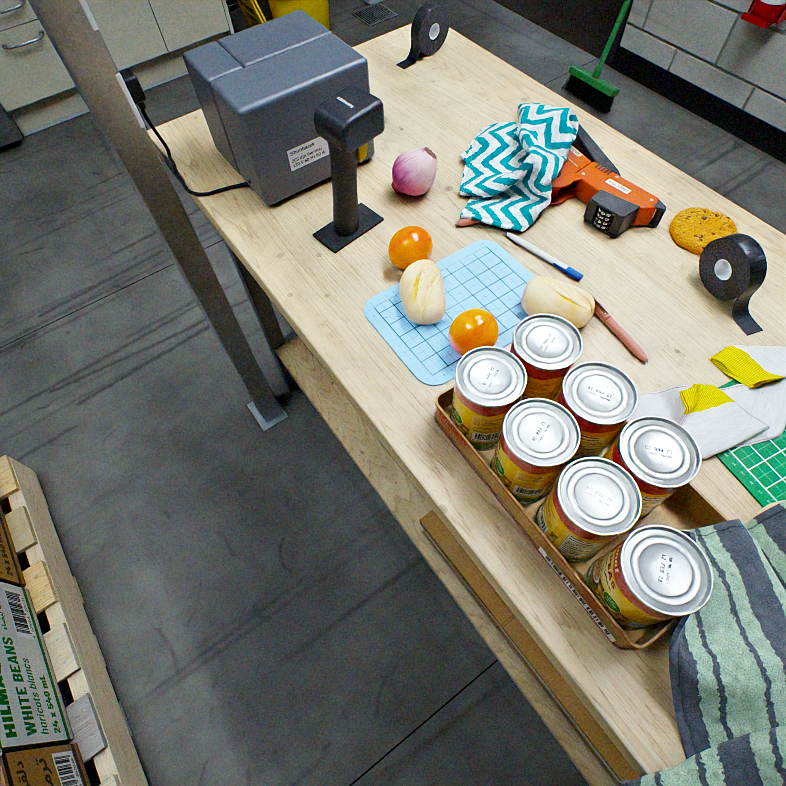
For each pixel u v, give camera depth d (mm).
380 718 1248
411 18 2961
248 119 716
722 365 664
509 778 1179
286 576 1425
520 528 567
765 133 2209
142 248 2100
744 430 597
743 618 475
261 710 1267
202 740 1240
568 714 986
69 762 1068
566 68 2637
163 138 963
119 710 1256
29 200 2282
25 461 1636
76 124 2563
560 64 2658
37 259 2093
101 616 1392
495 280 750
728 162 2220
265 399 1569
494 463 568
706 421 607
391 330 712
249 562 1448
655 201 772
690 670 453
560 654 506
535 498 571
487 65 1043
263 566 1441
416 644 1326
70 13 682
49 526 1479
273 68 753
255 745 1231
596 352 683
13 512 1400
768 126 2187
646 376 661
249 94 721
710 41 2203
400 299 739
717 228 765
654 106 2444
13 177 2370
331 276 771
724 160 2228
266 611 1381
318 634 1348
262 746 1229
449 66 1047
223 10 2593
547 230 801
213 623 1371
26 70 2309
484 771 1188
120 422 1693
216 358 1808
